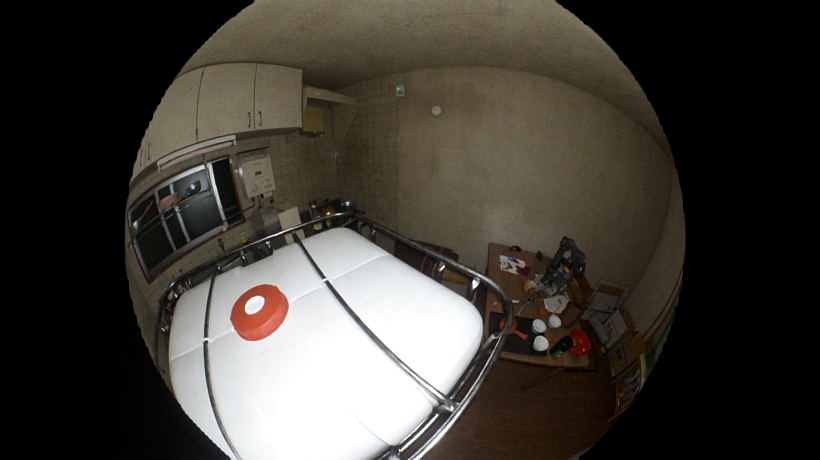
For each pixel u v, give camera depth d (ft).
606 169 2.457
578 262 1.836
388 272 1.878
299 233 4.041
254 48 1.071
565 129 2.758
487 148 4.171
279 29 0.913
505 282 3.607
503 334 1.042
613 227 2.890
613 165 2.239
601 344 2.854
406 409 0.743
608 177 2.504
